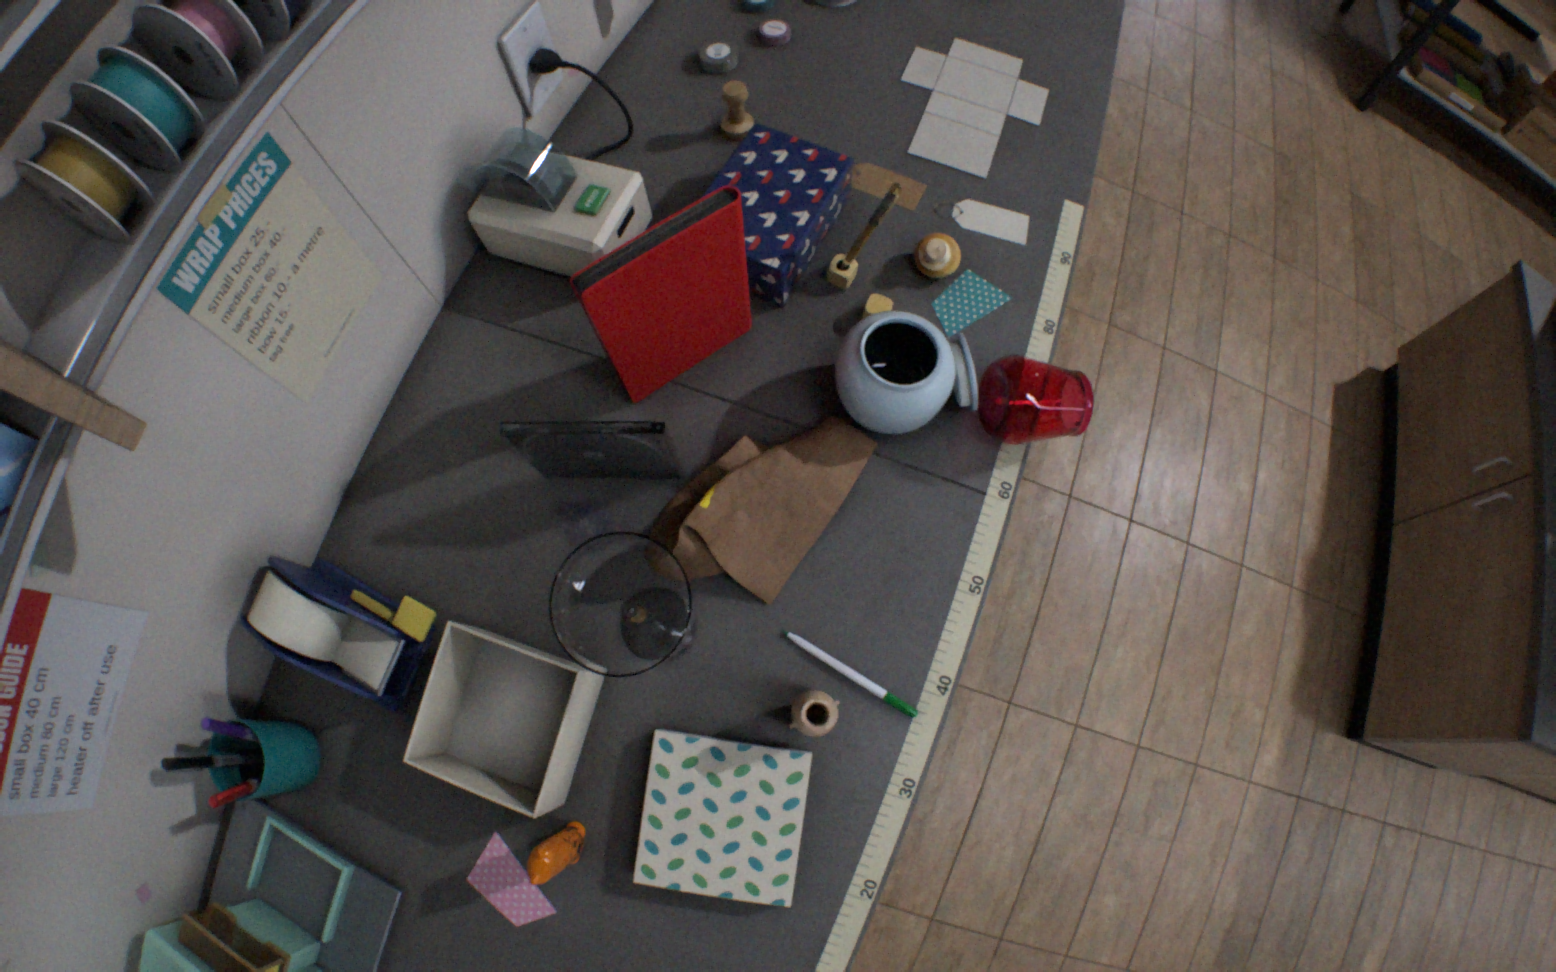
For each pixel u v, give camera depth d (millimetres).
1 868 312
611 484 681
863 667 638
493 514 673
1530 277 1119
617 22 809
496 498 677
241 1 304
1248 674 1506
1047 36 853
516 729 617
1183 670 1511
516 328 725
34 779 347
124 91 247
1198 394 1689
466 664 616
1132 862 1401
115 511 397
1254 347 1730
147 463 417
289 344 530
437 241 678
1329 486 1628
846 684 634
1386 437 1651
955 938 1366
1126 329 1733
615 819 602
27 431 266
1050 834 1422
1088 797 1441
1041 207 769
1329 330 1753
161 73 256
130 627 433
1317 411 1684
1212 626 1536
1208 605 1549
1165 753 1463
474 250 748
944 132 794
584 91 816
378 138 531
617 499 677
